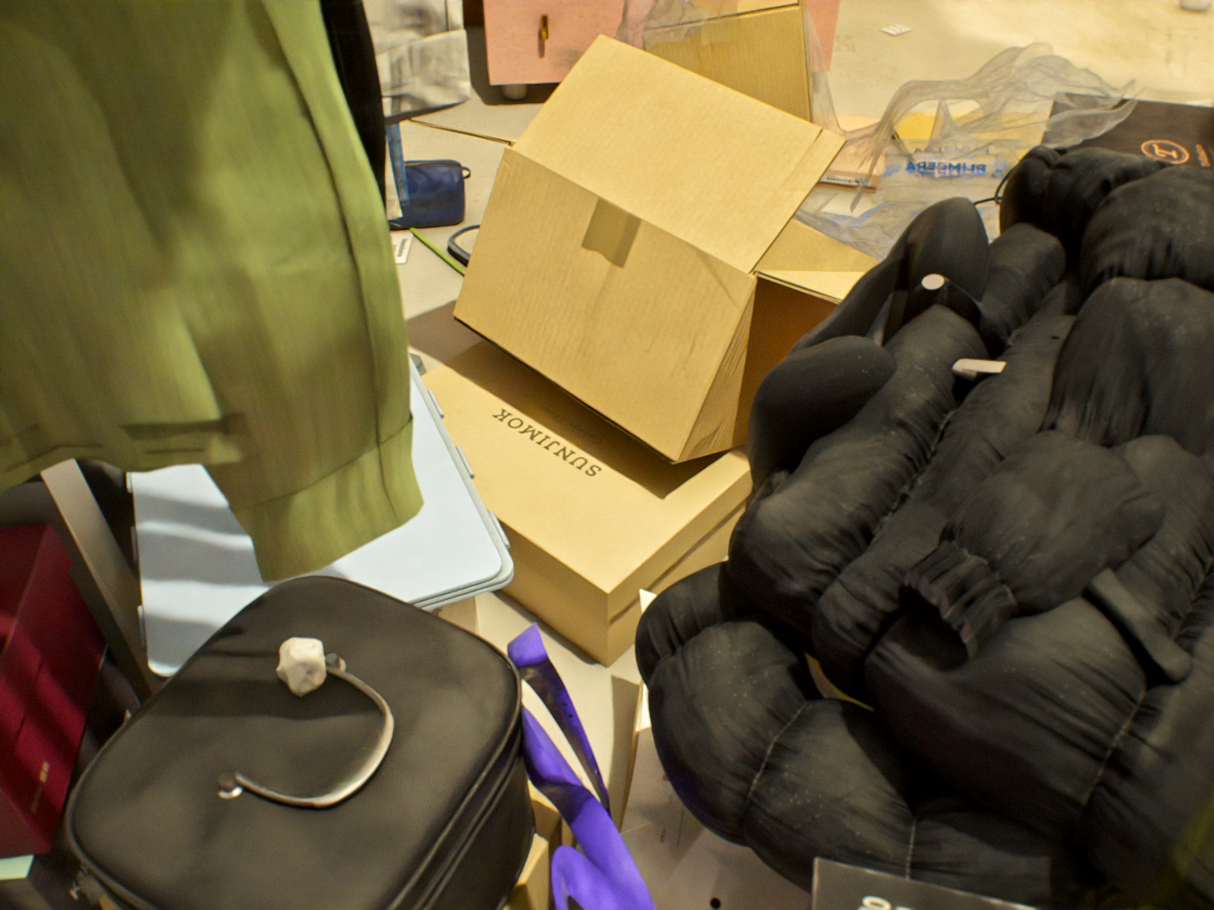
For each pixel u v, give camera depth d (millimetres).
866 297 581
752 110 824
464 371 1019
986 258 545
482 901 575
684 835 633
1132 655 410
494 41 1659
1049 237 560
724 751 489
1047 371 486
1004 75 1868
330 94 309
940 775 463
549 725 843
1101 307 460
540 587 891
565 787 532
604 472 908
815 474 507
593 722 845
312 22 297
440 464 774
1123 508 411
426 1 522
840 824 458
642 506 876
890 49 1965
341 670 539
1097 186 527
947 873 444
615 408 866
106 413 388
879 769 467
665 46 1367
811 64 1738
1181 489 437
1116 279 470
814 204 1506
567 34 1663
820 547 495
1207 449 443
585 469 911
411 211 1424
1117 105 1301
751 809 484
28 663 610
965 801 455
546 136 884
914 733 449
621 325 850
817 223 1464
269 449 398
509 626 920
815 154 790
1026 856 438
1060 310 531
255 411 383
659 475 905
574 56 1688
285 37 297
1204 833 402
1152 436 443
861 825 457
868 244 1420
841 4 2156
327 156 319
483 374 1015
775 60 1357
